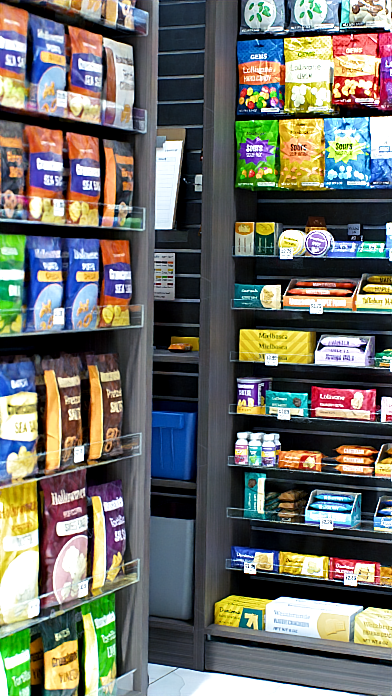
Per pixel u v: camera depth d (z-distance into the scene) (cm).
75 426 306.9
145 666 338.9
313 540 417.6
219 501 404.8
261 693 380.6
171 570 406.2
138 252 332.3
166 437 403.9
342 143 388.1
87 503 332.1
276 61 396.1
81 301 307.8
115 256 323.9
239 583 420.7
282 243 398.9
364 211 406.3
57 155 297.6
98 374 320.8
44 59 291.1
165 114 432.2
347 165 387.4
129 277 327.6
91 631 323.1
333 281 400.4
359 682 379.9
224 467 407.0
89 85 306.1
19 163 282.9
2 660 289.8
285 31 399.8
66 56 310.9
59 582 306.4
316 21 390.0
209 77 390.7
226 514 409.8
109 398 322.7
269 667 391.1
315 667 385.2
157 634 406.0
